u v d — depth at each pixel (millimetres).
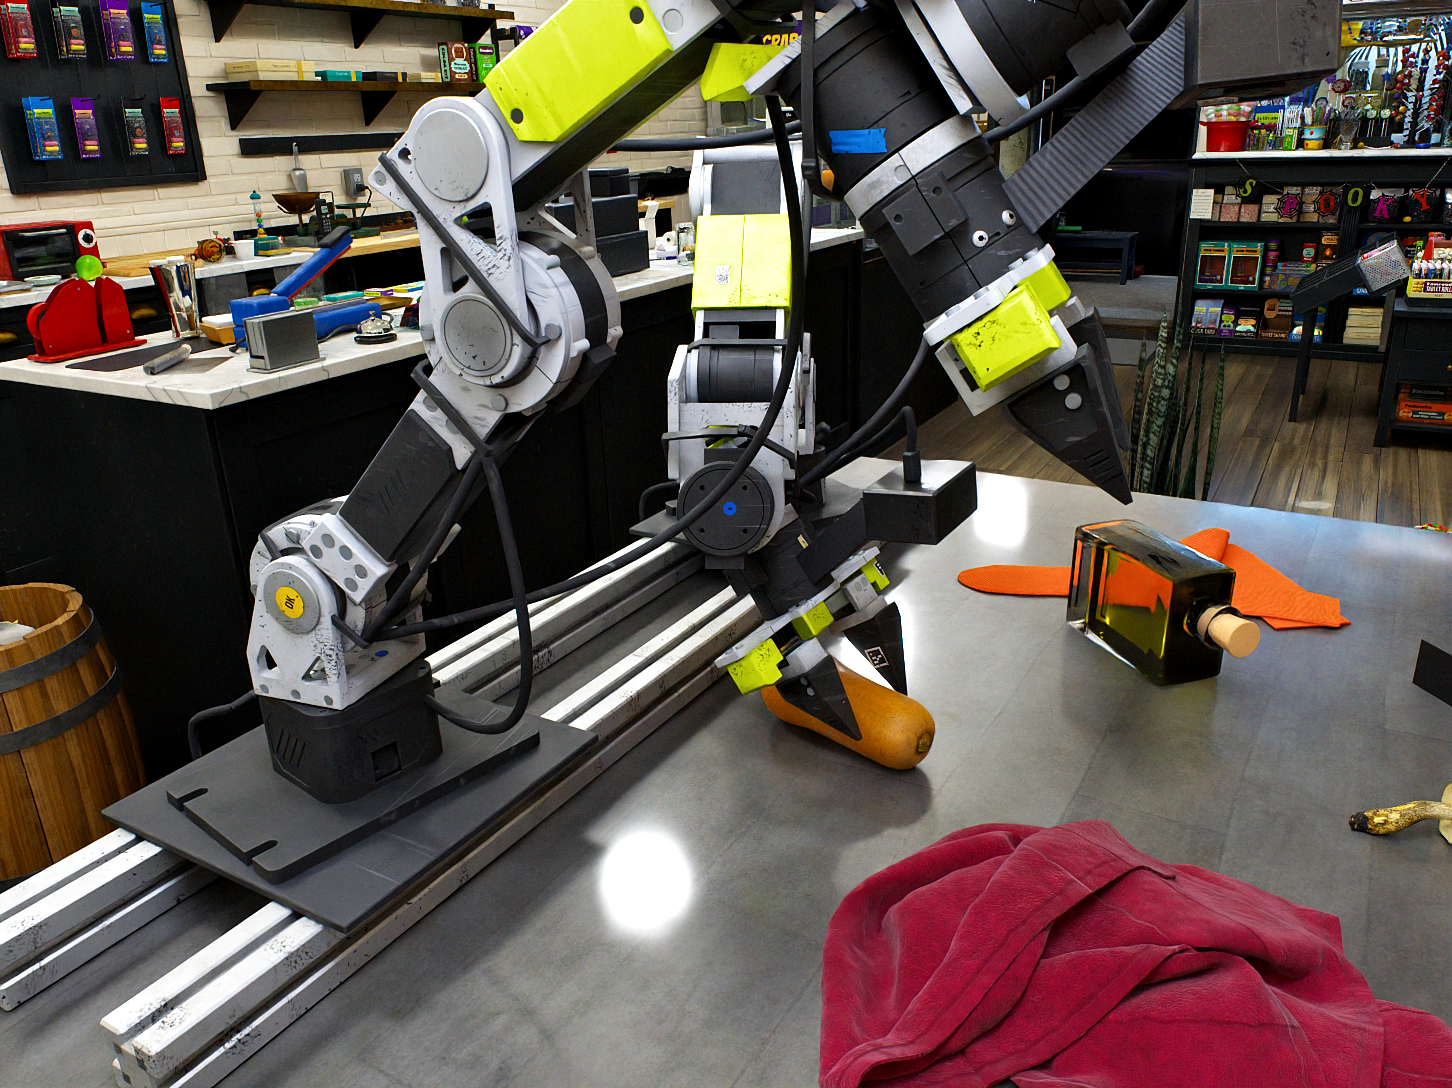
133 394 1961
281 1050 529
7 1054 532
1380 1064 472
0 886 1865
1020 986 512
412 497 545
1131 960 504
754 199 776
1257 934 527
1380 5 5588
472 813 627
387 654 650
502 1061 519
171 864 624
